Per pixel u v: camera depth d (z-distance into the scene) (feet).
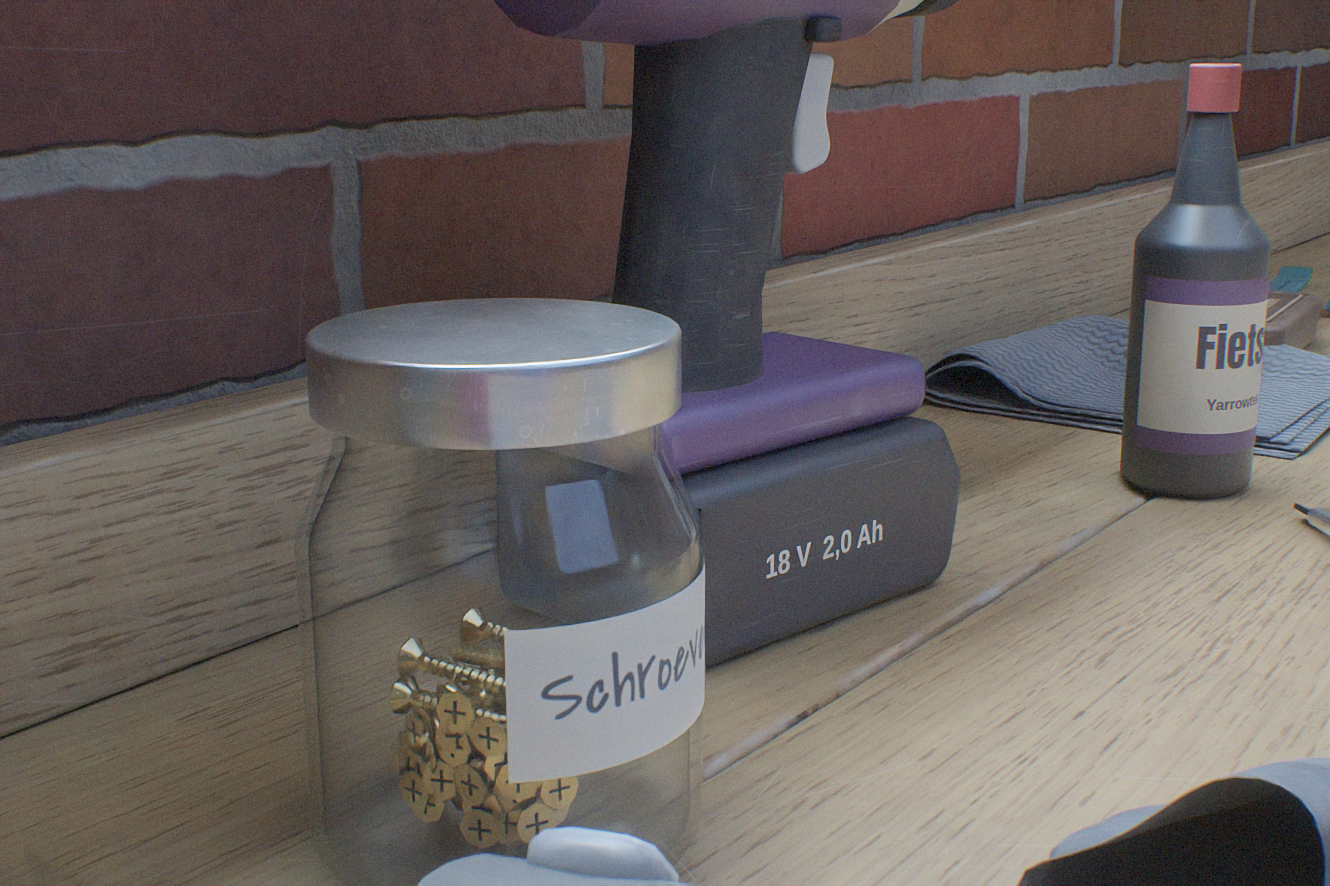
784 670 1.354
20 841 1.082
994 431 2.110
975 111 2.512
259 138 1.433
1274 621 1.454
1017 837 1.079
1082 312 2.769
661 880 0.612
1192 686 1.316
